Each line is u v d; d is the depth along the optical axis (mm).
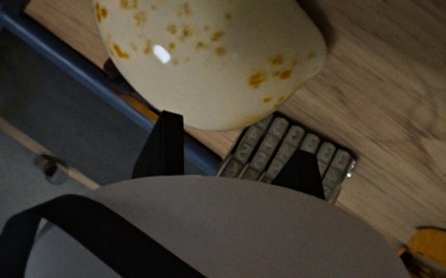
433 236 264
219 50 156
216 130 177
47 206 90
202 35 154
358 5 162
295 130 241
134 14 154
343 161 239
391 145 221
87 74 303
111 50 164
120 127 345
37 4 276
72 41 295
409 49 167
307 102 226
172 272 79
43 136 486
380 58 178
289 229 94
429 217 260
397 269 105
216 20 154
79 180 642
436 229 265
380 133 218
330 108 221
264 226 93
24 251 108
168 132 121
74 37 289
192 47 155
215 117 168
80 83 313
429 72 171
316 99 221
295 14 165
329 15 173
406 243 303
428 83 176
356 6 163
